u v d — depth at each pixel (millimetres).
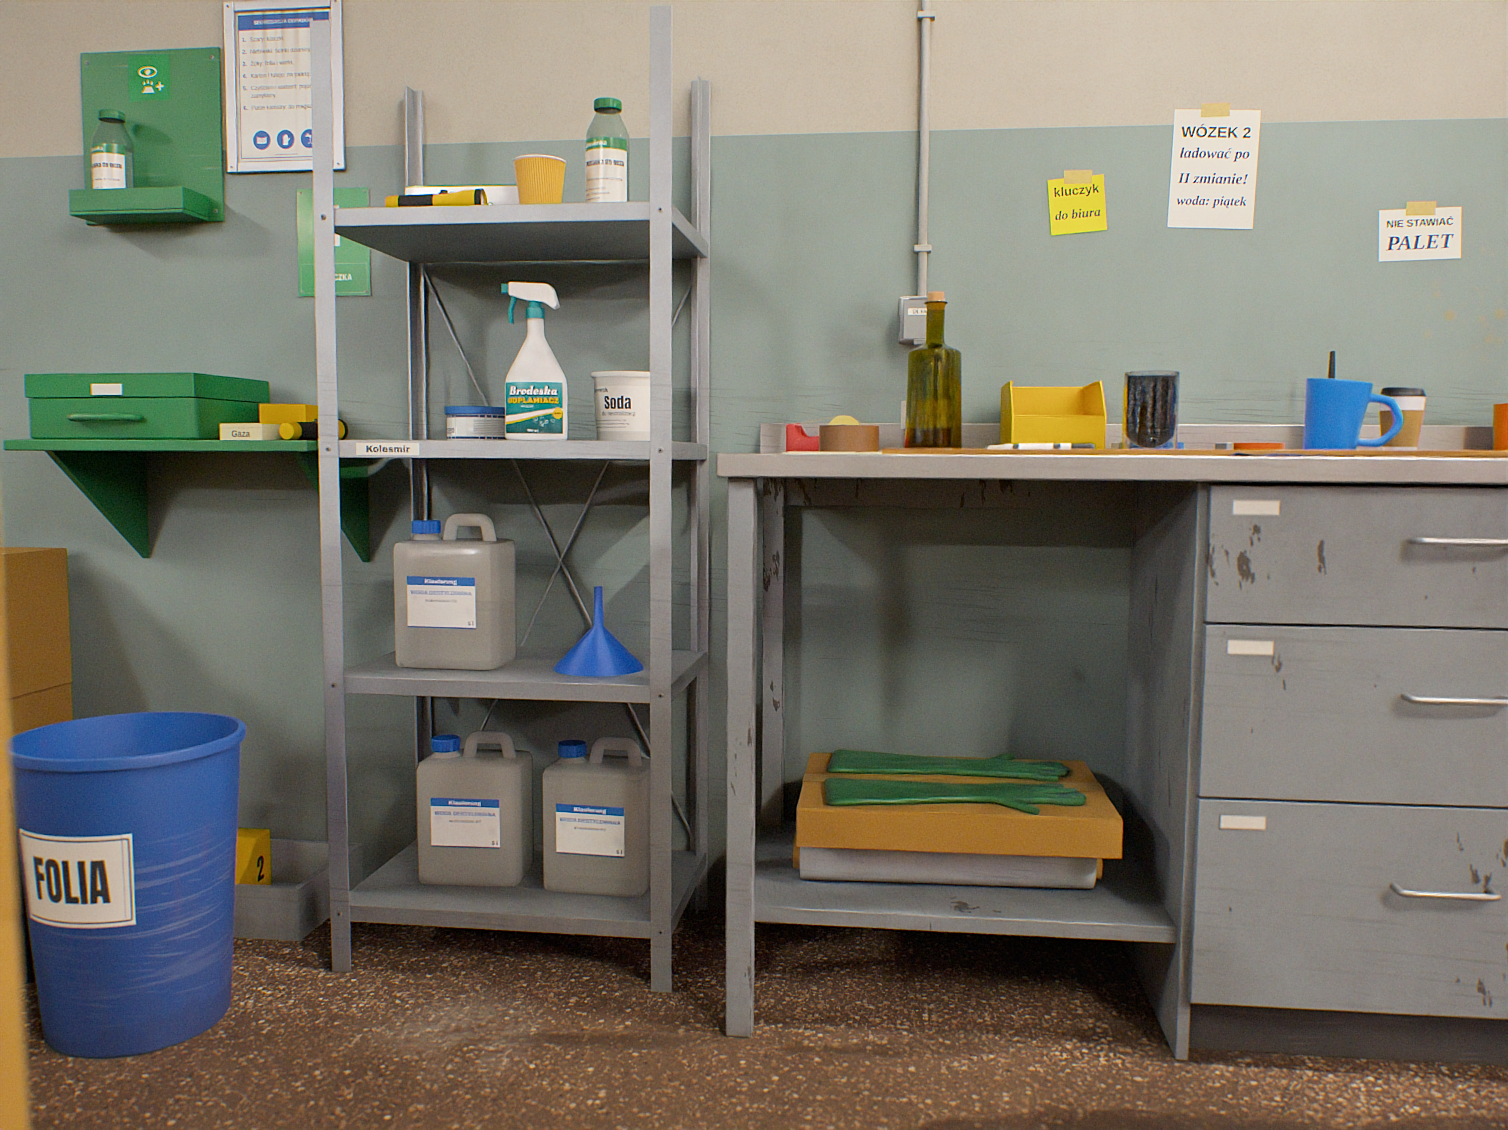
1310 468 1663
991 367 2250
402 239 2099
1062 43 2187
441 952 2176
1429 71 2115
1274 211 2166
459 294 2362
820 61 2242
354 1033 1865
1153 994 1961
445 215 1959
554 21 2296
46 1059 1772
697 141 2237
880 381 2277
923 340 2204
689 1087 1713
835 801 1895
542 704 2410
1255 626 1714
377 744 2460
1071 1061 1793
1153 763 1996
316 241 1985
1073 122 2196
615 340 2332
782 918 1880
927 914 1855
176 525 2475
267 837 2431
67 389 2171
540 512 2378
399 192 2360
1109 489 2198
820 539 2315
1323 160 2149
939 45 2213
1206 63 2160
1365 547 1686
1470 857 1703
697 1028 1892
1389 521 1679
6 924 739
